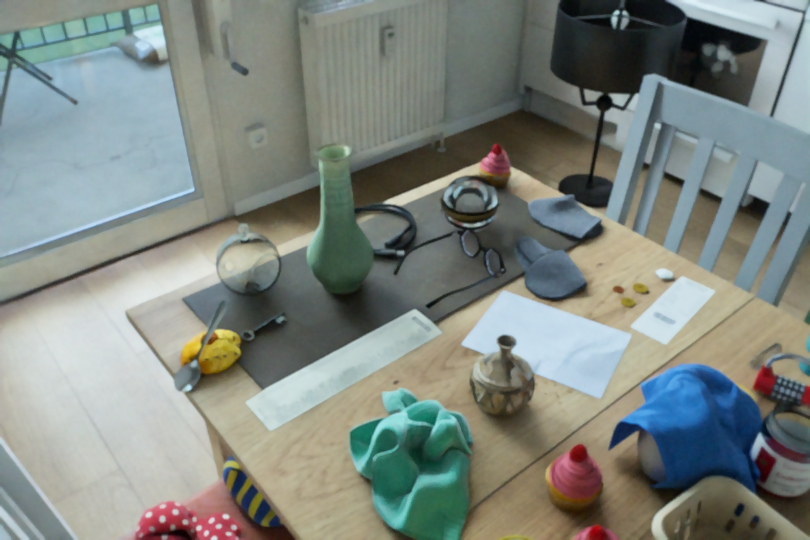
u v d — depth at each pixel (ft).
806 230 4.140
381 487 2.756
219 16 7.240
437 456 2.830
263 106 8.405
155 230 8.197
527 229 4.233
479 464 2.892
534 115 11.273
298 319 3.573
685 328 3.561
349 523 2.672
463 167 9.916
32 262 7.440
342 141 8.834
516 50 10.756
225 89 7.985
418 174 9.749
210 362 3.263
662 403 2.705
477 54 10.267
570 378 3.274
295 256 3.998
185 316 3.602
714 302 3.725
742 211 9.069
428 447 2.839
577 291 3.789
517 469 2.874
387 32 8.373
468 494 2.759
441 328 3.546
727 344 3.470
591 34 7.590
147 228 8.118
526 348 3.431
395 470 2.741
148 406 6.384
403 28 8.614
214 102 7.975
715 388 3.059
